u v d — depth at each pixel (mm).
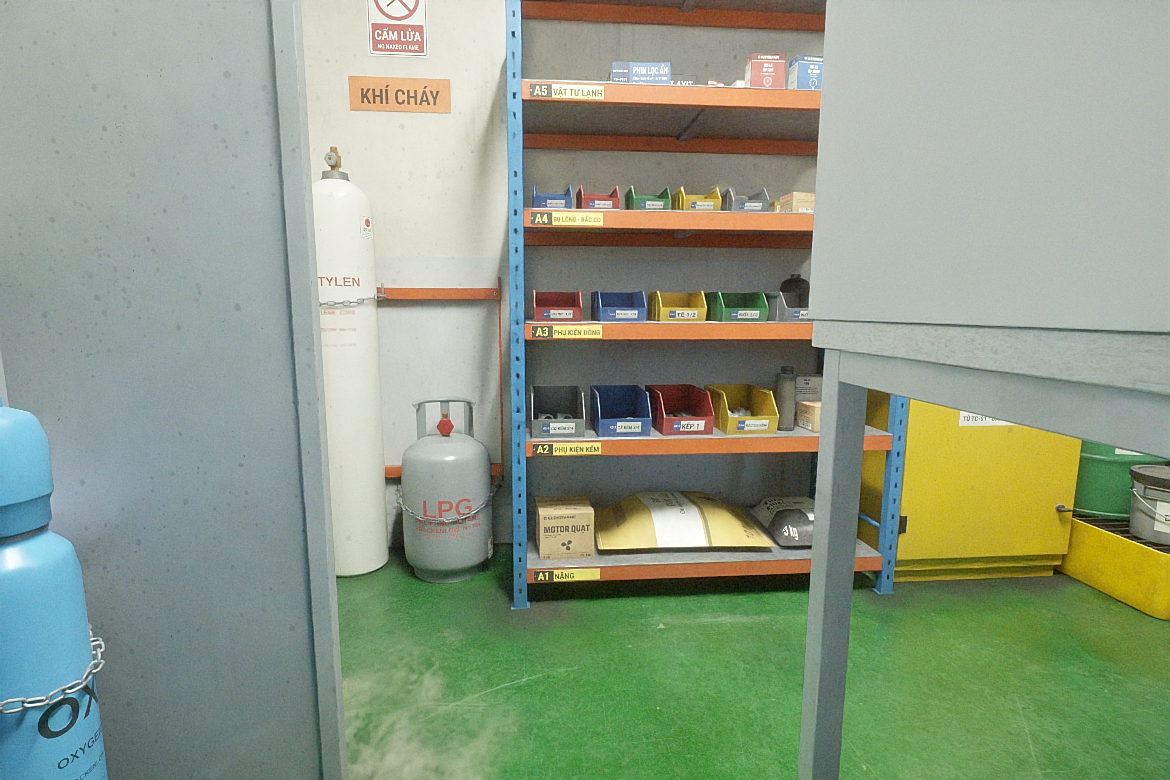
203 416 859
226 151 810
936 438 1851
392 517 2220
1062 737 1246
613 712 1321
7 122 783
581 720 1295
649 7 2000
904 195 478
